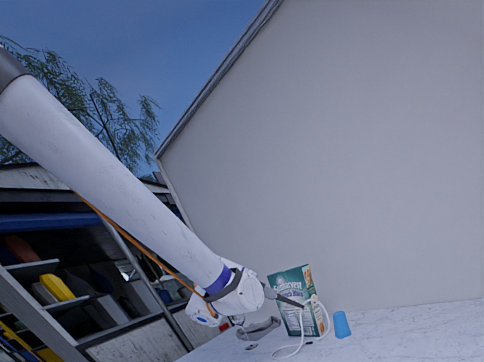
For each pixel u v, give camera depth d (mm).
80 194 310
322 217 858
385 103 602
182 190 1116
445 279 777
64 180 292
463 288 766
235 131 831
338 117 665
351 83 611
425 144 610
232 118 809
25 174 1420
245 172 903
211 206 1086
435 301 835
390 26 525
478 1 455
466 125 556
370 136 655
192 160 990
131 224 346
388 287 892
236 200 999
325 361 687
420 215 706
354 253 879
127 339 2025
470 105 535
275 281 841
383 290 909
